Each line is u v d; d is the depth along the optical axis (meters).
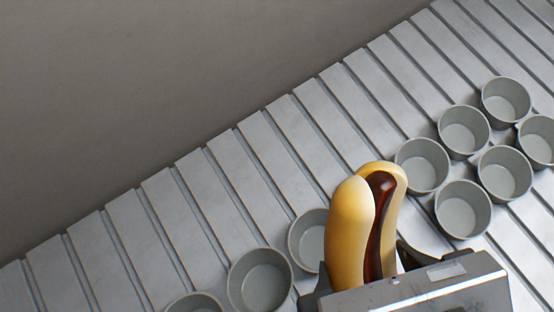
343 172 0.777
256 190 0.751
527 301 0.693
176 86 0.904
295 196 0.750
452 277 0.250
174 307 0.616
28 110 0.723
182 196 0.737
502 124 0.803
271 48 1.014
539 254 0.730
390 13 1.245
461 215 0.747
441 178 0.751
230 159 0.775
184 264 0.686
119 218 0.713
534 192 0.791
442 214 0.745
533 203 0.773
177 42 0.823
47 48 0.669
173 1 0.754
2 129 0.718
